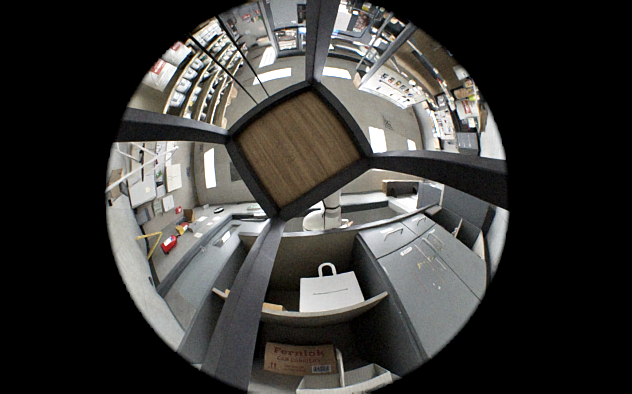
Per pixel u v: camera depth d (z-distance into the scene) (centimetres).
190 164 194.1
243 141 26.6
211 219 148.8
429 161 6.5
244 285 8.1
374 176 244.1
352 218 273.5
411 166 11.2
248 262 12.8
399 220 52.2
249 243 53.6
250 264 12.0
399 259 25.9
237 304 5.1
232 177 237.8
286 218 29.7
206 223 131.5
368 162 25.9
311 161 29.1
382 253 32.8
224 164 226.8
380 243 38.9
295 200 30.7
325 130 26.7
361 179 246.3
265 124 25.6
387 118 193.9
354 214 270.6
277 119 25.3
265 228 23.4
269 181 30.3
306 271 60.2
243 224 152.1
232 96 100.0
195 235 89.2
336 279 36.7
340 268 60.5
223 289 22.8
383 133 210.5
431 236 25.0
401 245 32.3
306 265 58.3
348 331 22.5
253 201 246.6
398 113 181.0
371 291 26.3
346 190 253.0
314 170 29.8
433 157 5.5
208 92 36.9
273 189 31.0
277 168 29.4
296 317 16.8
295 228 277.4
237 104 176.8
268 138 26.9
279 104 23.8
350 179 27.2
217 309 11.2
